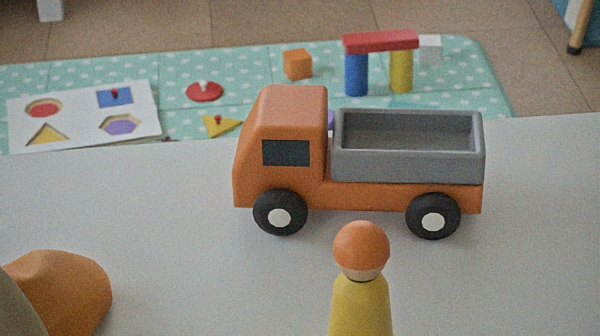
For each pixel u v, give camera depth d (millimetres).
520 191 371
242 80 1954
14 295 242
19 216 366
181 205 369
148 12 2199
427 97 1896
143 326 322
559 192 370
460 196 347
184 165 388
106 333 320
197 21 2162
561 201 366
